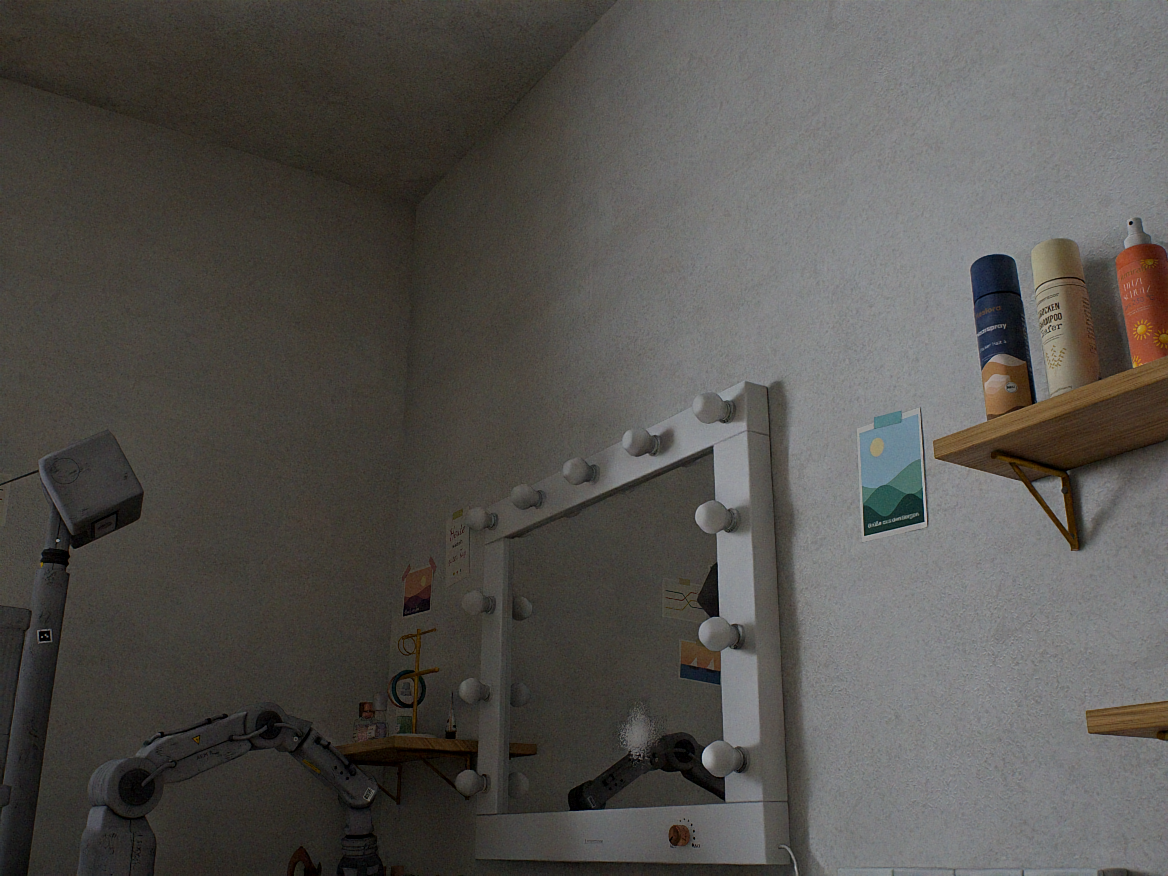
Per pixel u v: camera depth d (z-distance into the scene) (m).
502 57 2.407
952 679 1.272
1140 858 1.050
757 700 1.468
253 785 2.336
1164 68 1.183
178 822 2.237
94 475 1.821
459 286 2.633
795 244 1.645
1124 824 1.070
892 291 1.464
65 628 2.224
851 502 1.456
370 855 1.906
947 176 1.419
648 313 1.939
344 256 2.805
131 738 2.233
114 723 2.224
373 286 2.827
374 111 2.585
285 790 2.368
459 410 2.506
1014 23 1.370
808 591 1.492
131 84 2.486
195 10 2.265
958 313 1.364
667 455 1.737
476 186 2.659
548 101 2.421
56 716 2.171
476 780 1.981
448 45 2.370
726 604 1.556
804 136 1.673
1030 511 1.227
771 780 1.440
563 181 2.293
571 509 1.959
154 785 1.667
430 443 2.605
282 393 2.615
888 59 1.549
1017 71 1.353
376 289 2.829
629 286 2.007
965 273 1.366
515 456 2.246
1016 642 1.211
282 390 2.617
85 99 2.535
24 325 2.342
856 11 1.624
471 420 2.445
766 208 1.718
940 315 1.387
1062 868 1.078
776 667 1.497
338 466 2.641
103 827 1.615
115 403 2.401
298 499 2.565
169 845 2.215
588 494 1.907
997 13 1.396
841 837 1.364
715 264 1.802
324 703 2.466
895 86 1.528
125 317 2.464
